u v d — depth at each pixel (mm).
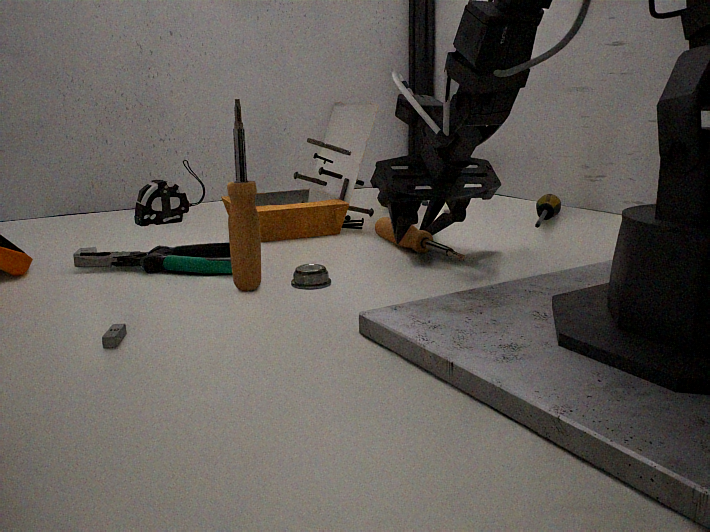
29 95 1005
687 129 358
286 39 1213
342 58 1291
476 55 540
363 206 1111
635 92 949
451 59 575
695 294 357
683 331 366
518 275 641
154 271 668
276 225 817
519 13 526
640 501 268
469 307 484
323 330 489
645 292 385
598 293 485
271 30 1194
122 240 846
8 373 412
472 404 363
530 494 276
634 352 366
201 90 1150
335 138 943
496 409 353
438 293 583
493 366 373
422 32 1321
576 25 521
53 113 1034
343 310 537
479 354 391
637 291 390
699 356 358
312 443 323
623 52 957
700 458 269
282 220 817
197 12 1117
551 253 736
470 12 536
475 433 330
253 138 1225
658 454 273
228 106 1186
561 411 315
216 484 287
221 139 1191
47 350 453
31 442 324
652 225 377
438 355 394
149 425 342
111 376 407
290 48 1221
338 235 858
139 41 1080
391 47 1338
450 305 490
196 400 372
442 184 680
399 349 434
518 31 538
